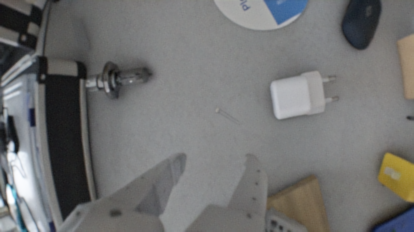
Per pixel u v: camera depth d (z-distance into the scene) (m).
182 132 0.210
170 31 0.206
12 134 0.143
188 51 0.202
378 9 0.126
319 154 0.177
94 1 0.235
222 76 0.196
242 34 0.188
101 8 0.231
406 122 0.144
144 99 0.220
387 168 0.130
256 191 0.072
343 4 0.157
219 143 0.201
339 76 0.166
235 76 0.193
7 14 0.090
